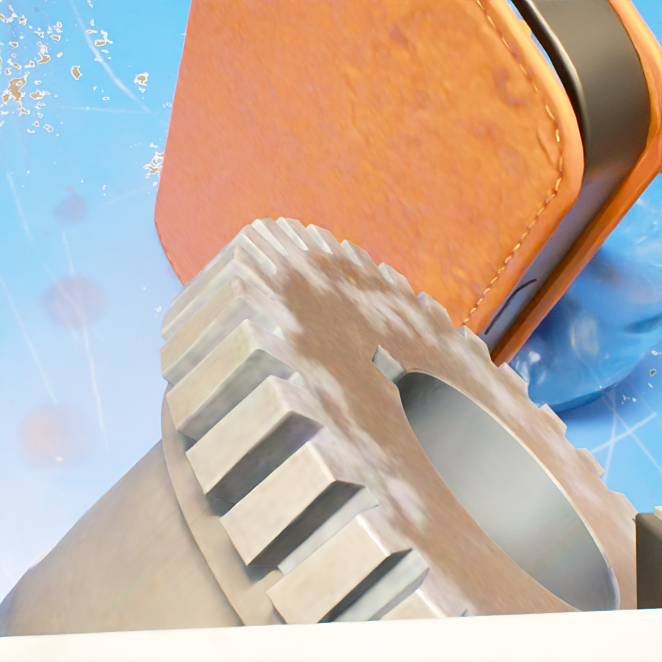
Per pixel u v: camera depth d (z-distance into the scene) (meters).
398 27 0.185
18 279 0.303
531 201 0.174
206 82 0.250
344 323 0.148
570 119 0.162
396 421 0.139
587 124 0.166
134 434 0.294
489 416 0.165
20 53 0.324
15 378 0.294
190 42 0.249
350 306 0.154
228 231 0.270
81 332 0.301
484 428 0.166
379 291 0.166
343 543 0.117
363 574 0.116
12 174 0.312
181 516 0.138
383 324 0.158
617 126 0.168
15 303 0.300
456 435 0.166
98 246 0.309
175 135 0.274
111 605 0.140
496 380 0.176
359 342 0.147
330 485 0.118
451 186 0.190
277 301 0.138
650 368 0.324
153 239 0.312
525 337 0.220
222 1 0.230
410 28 0.183
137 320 0.304
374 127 0.202
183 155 0.275
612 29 0.167
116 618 0.139
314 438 0.125
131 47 0.330
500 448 0.166
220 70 0.242
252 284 0.139
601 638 0.050
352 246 0.171
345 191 0.219
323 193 0.226
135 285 0.307
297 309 0.140
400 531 0.120
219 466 0.124
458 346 0.175
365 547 0.116
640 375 0.323
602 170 0.173
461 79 0.177
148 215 0.314
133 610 0.138
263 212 0.251
